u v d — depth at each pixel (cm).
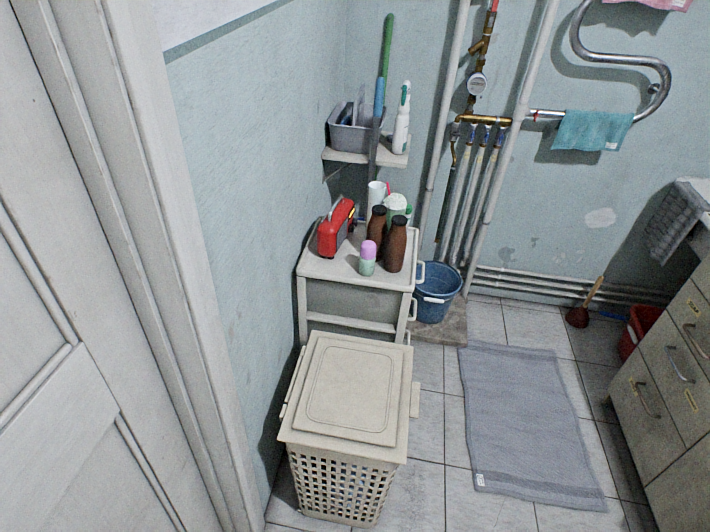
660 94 144.8
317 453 104.2
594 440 162.9
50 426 50.7
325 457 104.9
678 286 200.9
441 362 188.6
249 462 106.0
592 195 180.2
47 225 46.0
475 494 145.5
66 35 40.6
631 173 171.6
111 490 67.2
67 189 48.0
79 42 40.8
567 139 158.2
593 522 140.3
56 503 53.7
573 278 205.8
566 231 193.0
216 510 112.9
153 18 44.2
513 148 173.6
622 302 209.0
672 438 129.8
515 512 141.6
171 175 51.7
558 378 183.6
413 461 153.4
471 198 191.0
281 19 86.5
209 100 61.2
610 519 141.3
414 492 145.1
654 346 144.2
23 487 48.1
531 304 220.5
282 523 136.0
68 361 52.1
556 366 188.7
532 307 218.8
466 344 193.3
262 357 108.6
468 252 201.7
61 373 51.2
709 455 115.2
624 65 148.7
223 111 66.2
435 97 166.4
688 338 129.0
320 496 122.8
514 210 191.0
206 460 93.9
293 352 146.8
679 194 157.1
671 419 131.3
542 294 218.0
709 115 153.9
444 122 165.1
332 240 121.2
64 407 52.5
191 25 54.0
